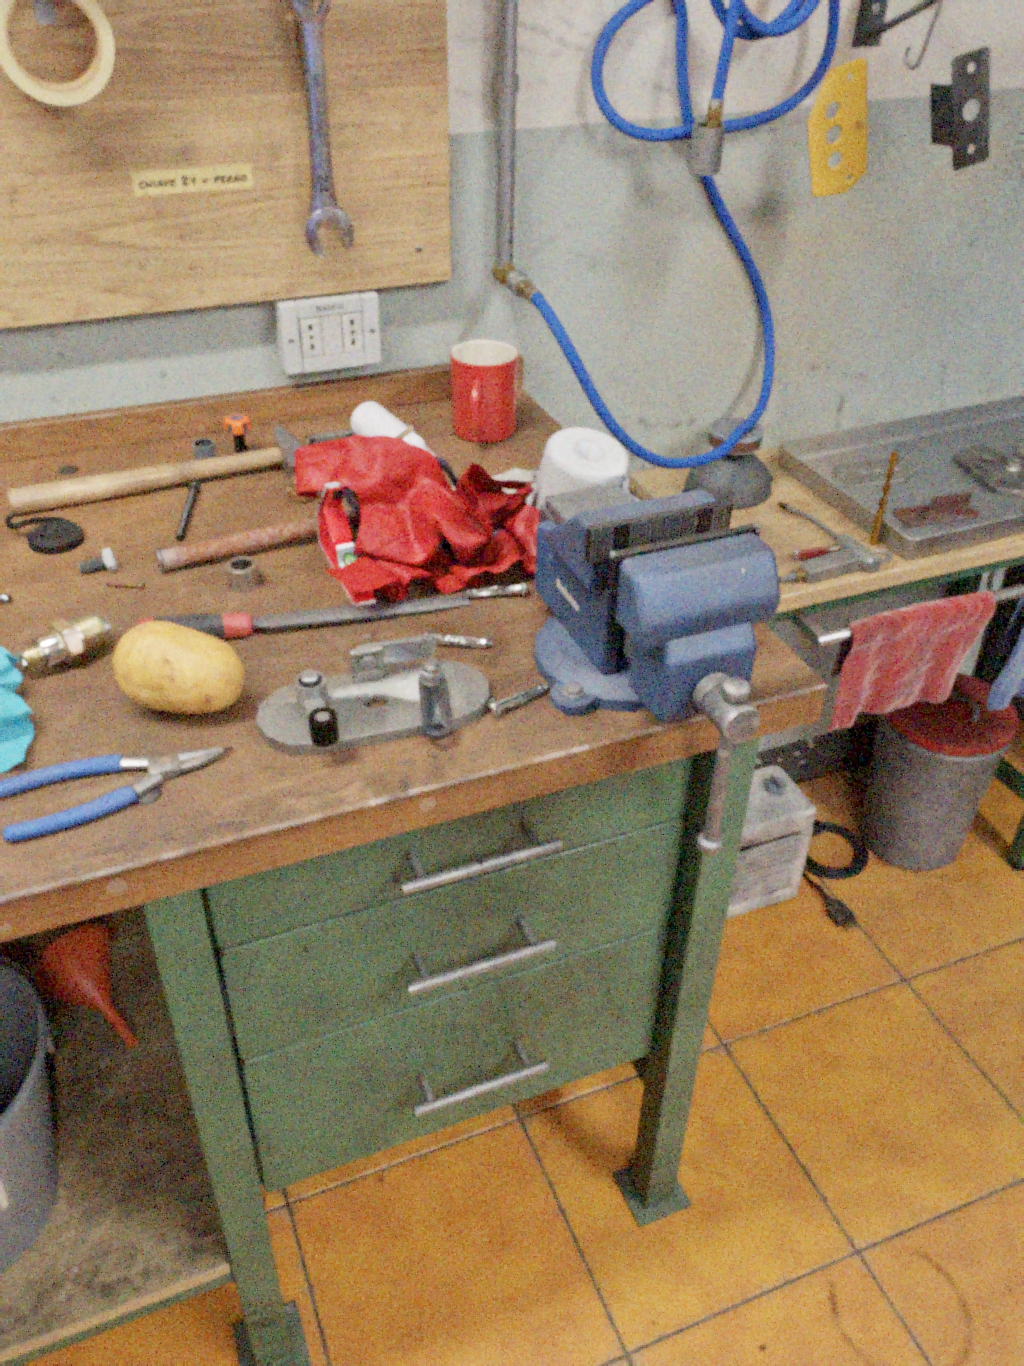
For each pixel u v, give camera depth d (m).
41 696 0.966
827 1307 1.466
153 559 1.142
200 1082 1.053
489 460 1.329
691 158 1.324
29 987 1.214
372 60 1.202
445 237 1.335
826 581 1.435
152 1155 1.341
